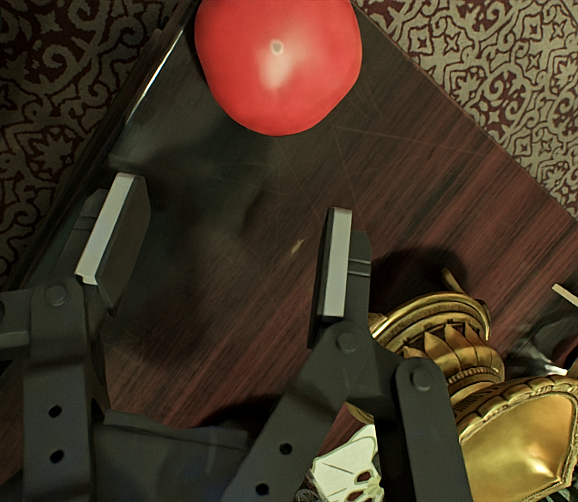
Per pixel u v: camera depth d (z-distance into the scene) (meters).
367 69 0.257
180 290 0.279
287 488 0.103
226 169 0.255
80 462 0.102
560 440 0.267
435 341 0.272
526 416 0.269
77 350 0.120
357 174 0.286
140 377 0.298
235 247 0.279
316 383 0.121
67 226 0.239
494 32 0.977
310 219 0.289
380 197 0.300
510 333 0.417
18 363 0.140
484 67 1.007
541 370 0.464
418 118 0.283
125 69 0.769
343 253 0.143
